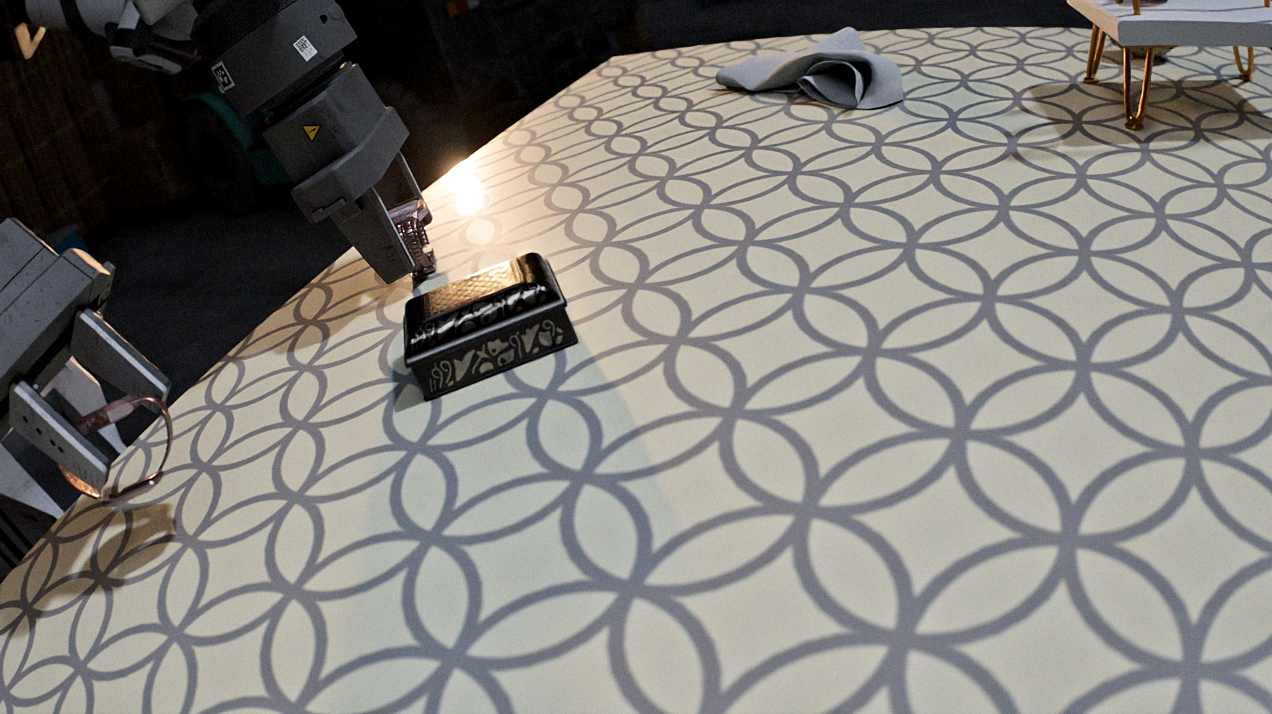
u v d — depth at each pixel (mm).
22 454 609
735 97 656
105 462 296
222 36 395
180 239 4154
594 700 230
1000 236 376
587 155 626
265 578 314
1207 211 342
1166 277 311
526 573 282
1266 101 430
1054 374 286
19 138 4387
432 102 2825
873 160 485
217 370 501
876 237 406
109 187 5157
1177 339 277
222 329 2748
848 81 607
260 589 309
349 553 314
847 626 227
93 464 291
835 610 233
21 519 612
